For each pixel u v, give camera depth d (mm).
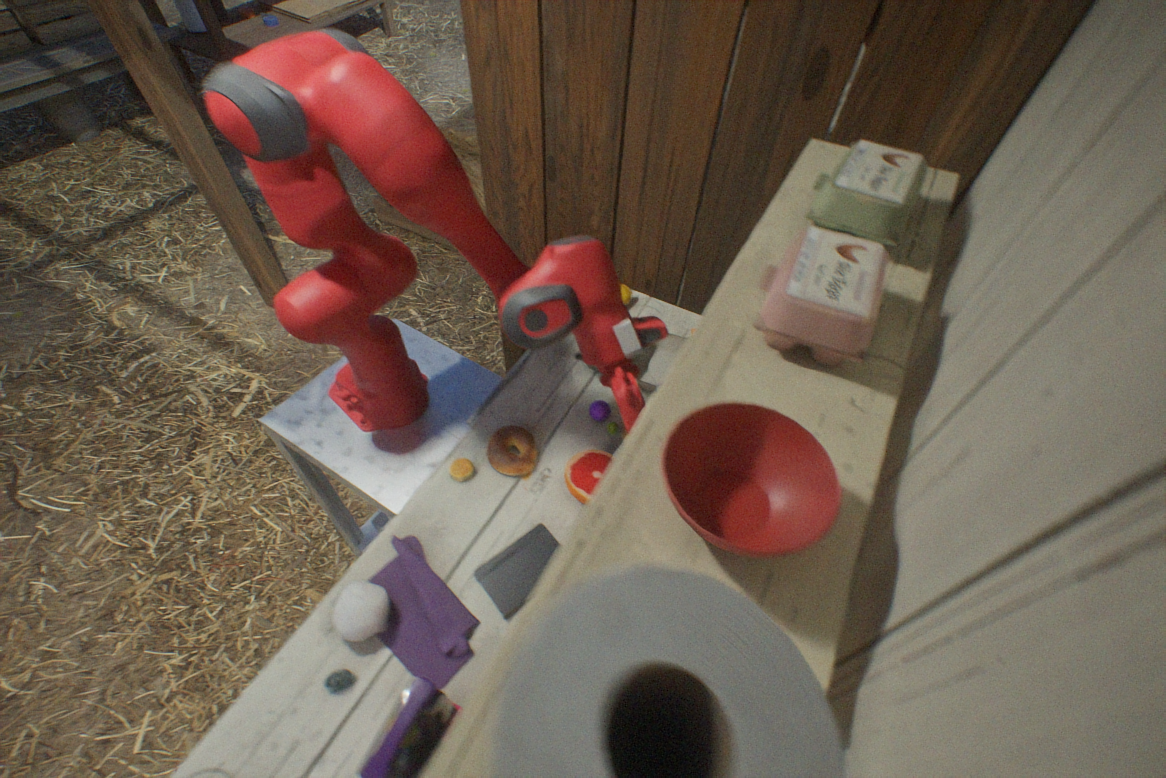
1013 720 251
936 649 337
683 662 192
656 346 1235
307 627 856
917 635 367
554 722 181
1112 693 209
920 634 364
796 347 610
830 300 548
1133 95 442
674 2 990
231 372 2269
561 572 445
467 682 814
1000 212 638
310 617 864
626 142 1211
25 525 1856
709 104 1074
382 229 2894
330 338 943
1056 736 225
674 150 1170
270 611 1700
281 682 810
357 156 666
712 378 578
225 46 3410
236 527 1856
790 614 431
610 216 1366
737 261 702
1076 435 297
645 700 238
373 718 785
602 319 771
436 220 726
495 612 875
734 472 504
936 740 299
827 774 176
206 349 2341
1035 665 252
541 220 1487
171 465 2000
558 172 1353
